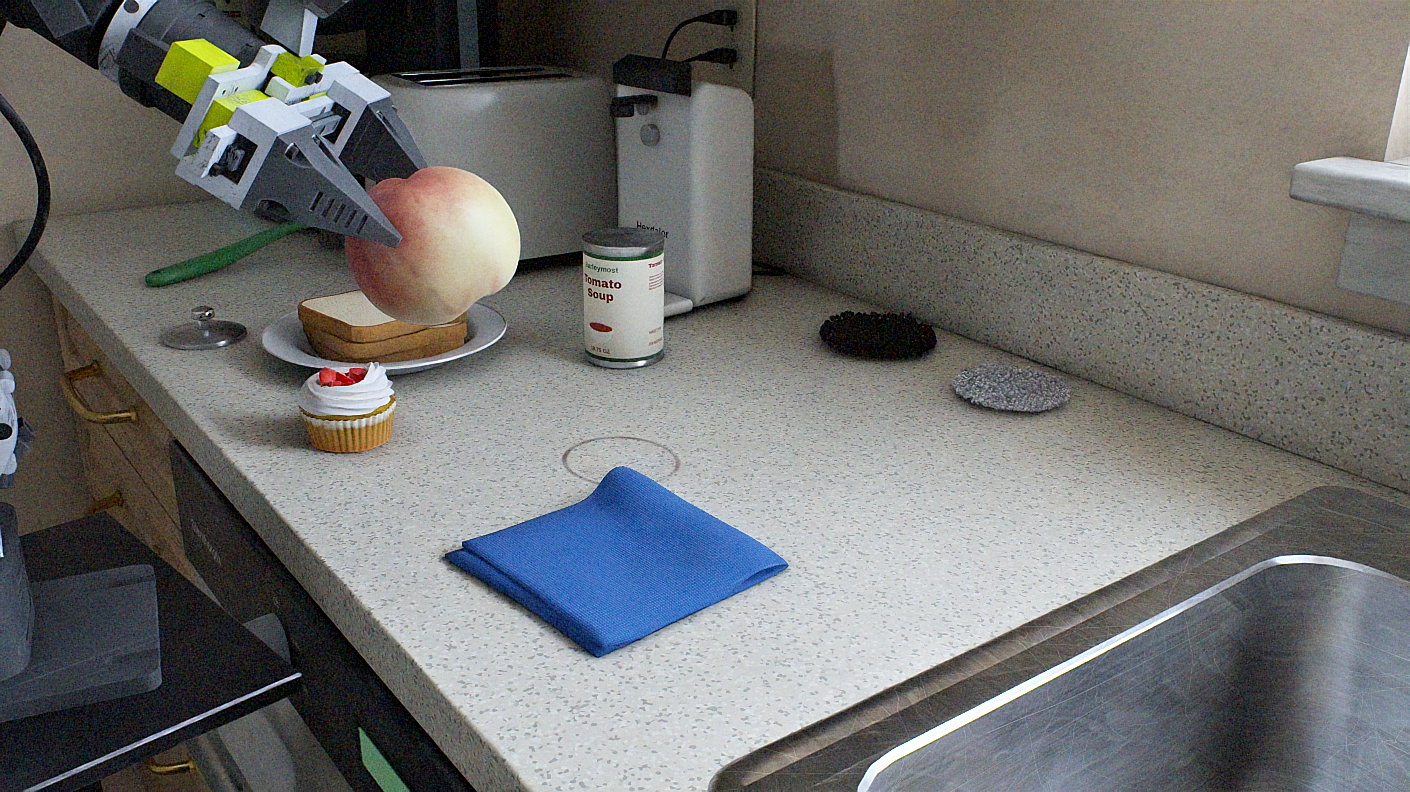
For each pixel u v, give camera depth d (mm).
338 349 981
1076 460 862
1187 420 935
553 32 1607
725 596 679
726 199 1139
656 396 962
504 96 1206
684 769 544
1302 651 749
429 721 617
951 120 1096
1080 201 1004
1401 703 718
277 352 983
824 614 667
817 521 769
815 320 1149
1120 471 846
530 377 996
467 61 1452
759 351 1065
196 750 868
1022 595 689
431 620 654
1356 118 815
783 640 642
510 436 884
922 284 1138
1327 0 815
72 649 667
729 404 949
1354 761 746
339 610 703
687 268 1147
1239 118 880
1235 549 739
